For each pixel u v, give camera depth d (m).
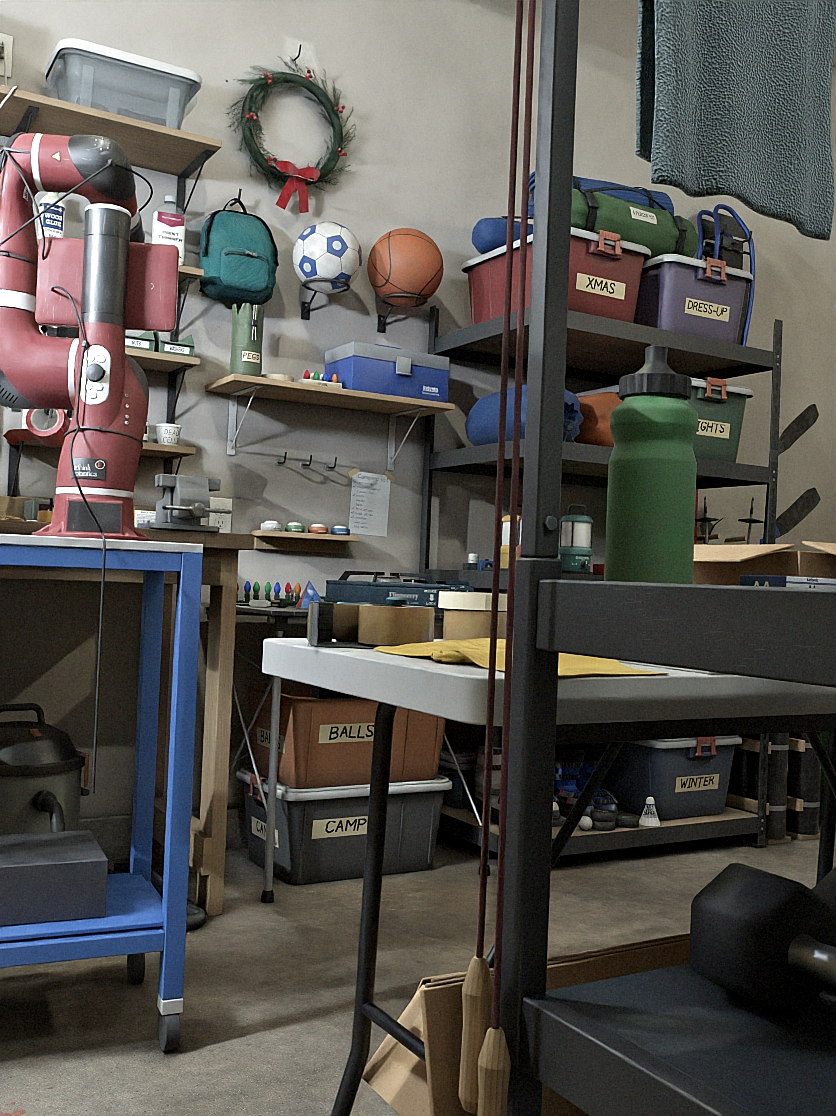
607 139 4.009
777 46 0.967
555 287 0.929
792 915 0.908
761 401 4.421
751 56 0.951
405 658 1.193
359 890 2.867
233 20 3.271
